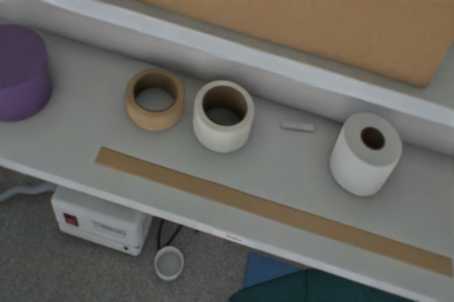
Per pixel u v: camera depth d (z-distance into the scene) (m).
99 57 0.860
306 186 0.767
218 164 0.768
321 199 0.758
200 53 0.822
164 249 1.064
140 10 0.457
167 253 1.074
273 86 0.833
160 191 0.728
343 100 0.815
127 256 1.061
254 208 0.733
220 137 0.751
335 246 0.716
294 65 0.450
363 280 0.704
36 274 1.014
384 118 0.820
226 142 0.761
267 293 1.047
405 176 0.804
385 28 0.414
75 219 0.994
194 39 0.459
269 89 0.841
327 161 0.800
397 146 0.738
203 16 0.455
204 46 0.462
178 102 0.788
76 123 0.776
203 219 0.712
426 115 0.452
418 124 0.810
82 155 0.745
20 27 0.772
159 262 1.060
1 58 0.732
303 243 0.712
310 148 0.810
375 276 0.698
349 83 0.448
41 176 0.730
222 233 0.712
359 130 0.746
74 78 0.826
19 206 1.092
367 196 0.772
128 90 0.788
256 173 0.768
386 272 0.703
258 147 0.797
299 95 0.833
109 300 1.004
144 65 0.864
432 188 0.798
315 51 0.451
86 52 0.863
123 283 1.027
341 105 0.824
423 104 0.444
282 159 0.790
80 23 0.844
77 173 0.726
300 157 0.797
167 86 0.830
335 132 0.837
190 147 0.779
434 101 0.442
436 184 0.804
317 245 0.713
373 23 0.414
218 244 1.105
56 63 0.840
